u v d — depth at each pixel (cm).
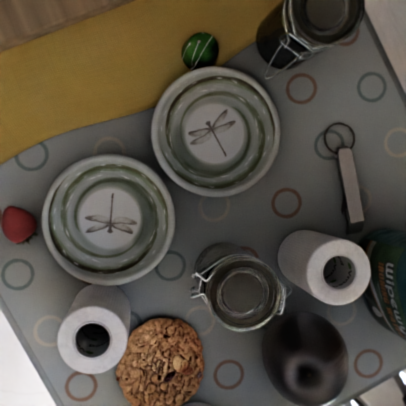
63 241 37.1
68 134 38.2
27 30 35.8
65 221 37.3
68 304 38.7
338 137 40.3
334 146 40.3
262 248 40.0
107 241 38.0
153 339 38.5
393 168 40.8
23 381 123.4
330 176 40.3
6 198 37.9
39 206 38.2
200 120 38.3
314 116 40.0
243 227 39.8
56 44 37.7
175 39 38.6
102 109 38.3
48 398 124.2
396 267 33.5
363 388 41.5
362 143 40.5
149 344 38.6
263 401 40.6
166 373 38.9
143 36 38.3
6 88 37.5
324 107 40.1
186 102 37.9
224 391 40.2
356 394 41.5
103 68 38.1
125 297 38.1
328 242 32.8
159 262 37.0
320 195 40.3
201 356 39.2
